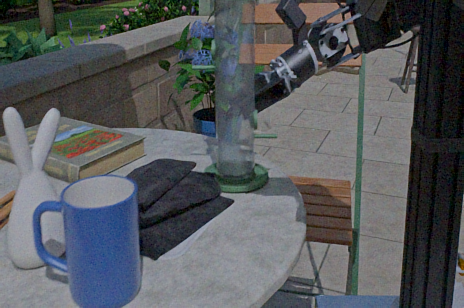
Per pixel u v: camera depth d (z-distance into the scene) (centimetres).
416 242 79.2
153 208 70.1
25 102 219.5
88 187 59.2
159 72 321.9
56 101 237.3
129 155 94.1
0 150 96.9
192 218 71.9
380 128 373.0
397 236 234.0
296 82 83.7
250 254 64.4
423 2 75.4
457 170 76.1
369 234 236.4
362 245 228.0
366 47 91.0
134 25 639.6
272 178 85.6
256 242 67.0
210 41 296.7
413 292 80.7
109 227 52.6
